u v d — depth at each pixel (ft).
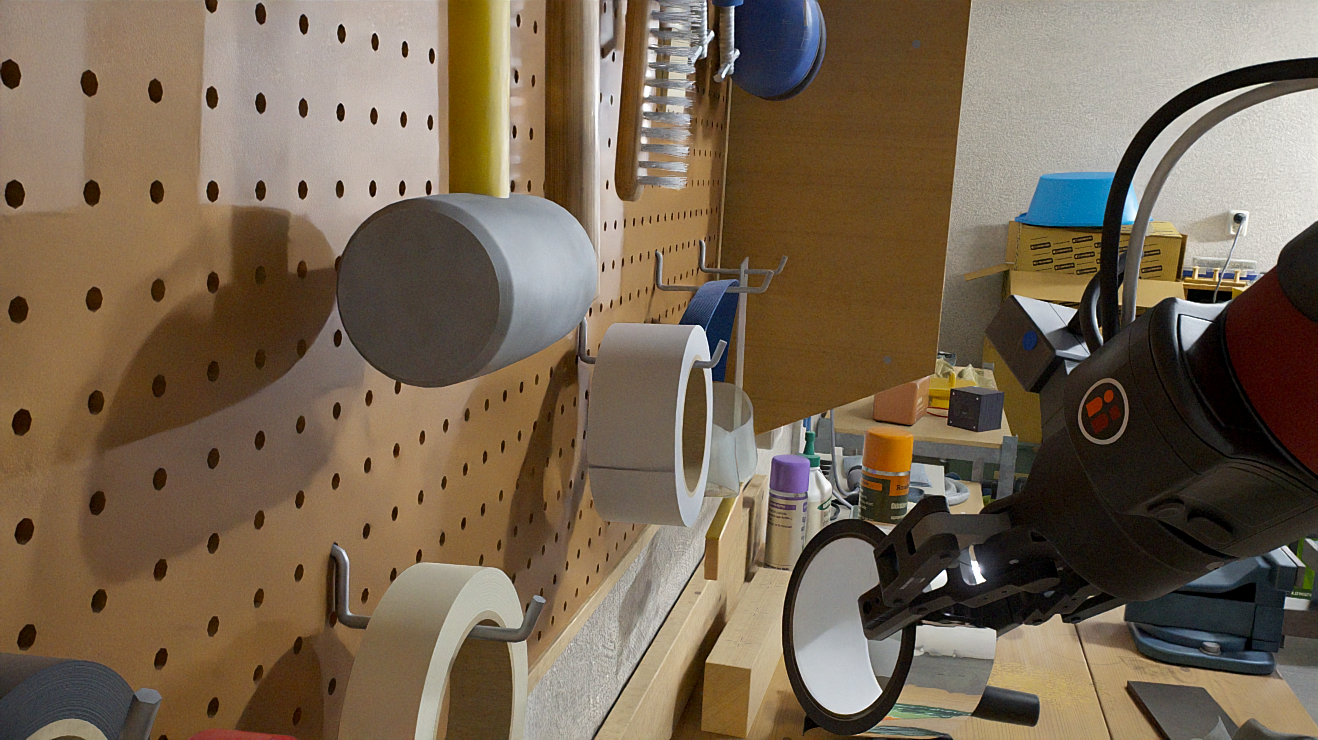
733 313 3.179
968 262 17.096
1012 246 16.894
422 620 1.311
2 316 0.877
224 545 1.190
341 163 1.352
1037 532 1.593
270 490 1.266
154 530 1.077
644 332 2.263
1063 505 1.555
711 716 3.877
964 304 17.192
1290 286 1.287
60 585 0.964
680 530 4.112
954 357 12.019
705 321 2.747
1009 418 15.895
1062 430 1.626
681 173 3.173
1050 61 16.484
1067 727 4.080
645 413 2.155
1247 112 16.067
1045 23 16.428
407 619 1.314
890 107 3.736
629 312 2.748
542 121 2.022
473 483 1.856
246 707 1.260
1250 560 4.767
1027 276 15.541
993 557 1.653
